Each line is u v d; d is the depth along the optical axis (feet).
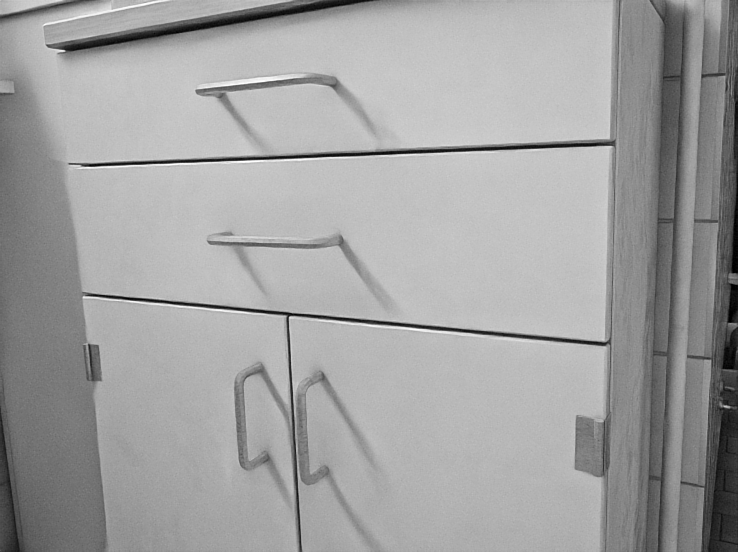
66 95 2.456
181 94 2.191
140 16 2.170
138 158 2.332
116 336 2.538
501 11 1.653
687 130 2.222
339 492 2.141
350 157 1.928
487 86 1.700
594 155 1.602
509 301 1.764
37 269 3.443
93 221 2.496
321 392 2.111
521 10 1.629
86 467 3.513
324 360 2.085
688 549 2.608
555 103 1.626
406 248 1.885
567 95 1.610
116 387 2.586
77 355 3.399
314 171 1.991
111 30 2.242
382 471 2.047
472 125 1.735
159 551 2.620
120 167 2.382
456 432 1.902
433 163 1.804
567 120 1.619
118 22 2.221
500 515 1.878
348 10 1.852
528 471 1.815
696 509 2.569
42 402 3.607
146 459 2.569
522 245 1.722
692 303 2.458
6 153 3.412
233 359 2.269
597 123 1.587
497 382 1.817
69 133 2.482
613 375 1.739
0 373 3.754
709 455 2.982
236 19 2.059
